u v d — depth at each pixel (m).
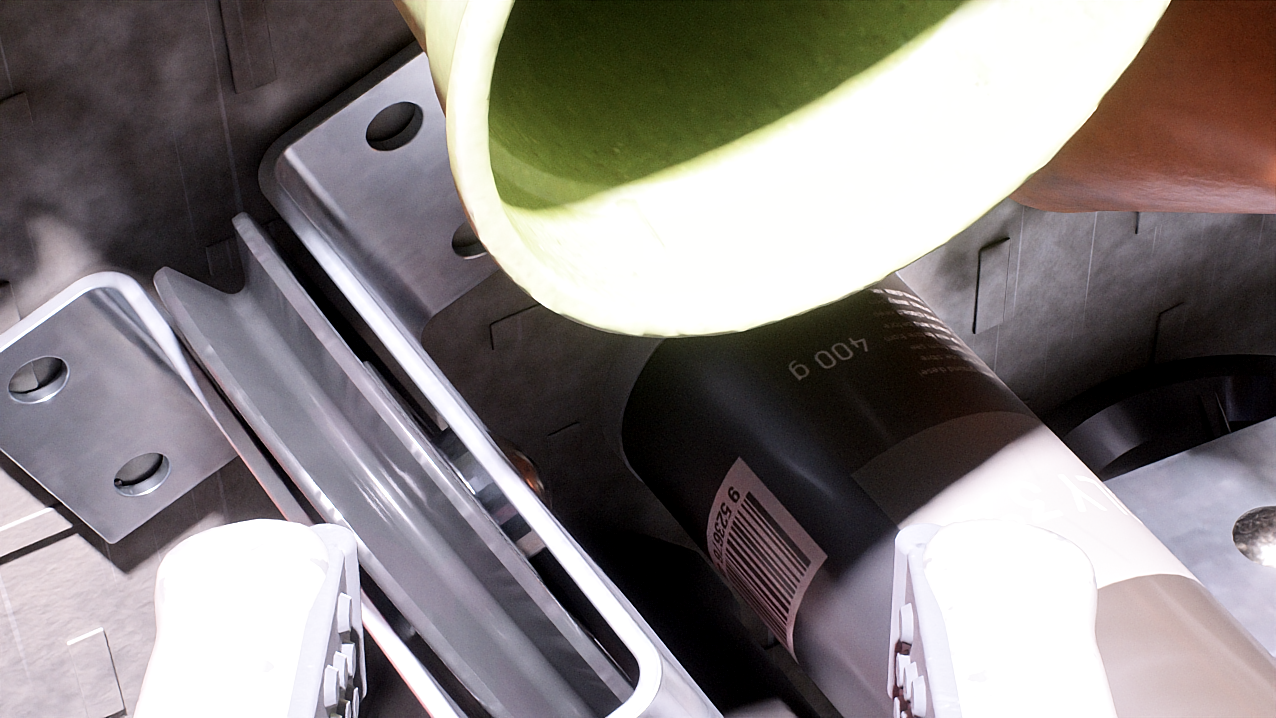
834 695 0.470
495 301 0.474
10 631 0.469
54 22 0.393
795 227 0.370
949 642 0.209
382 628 0.380
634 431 0.499
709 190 0.371
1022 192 0.499
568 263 0.346
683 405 0.488
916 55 0.376
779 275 0.365
